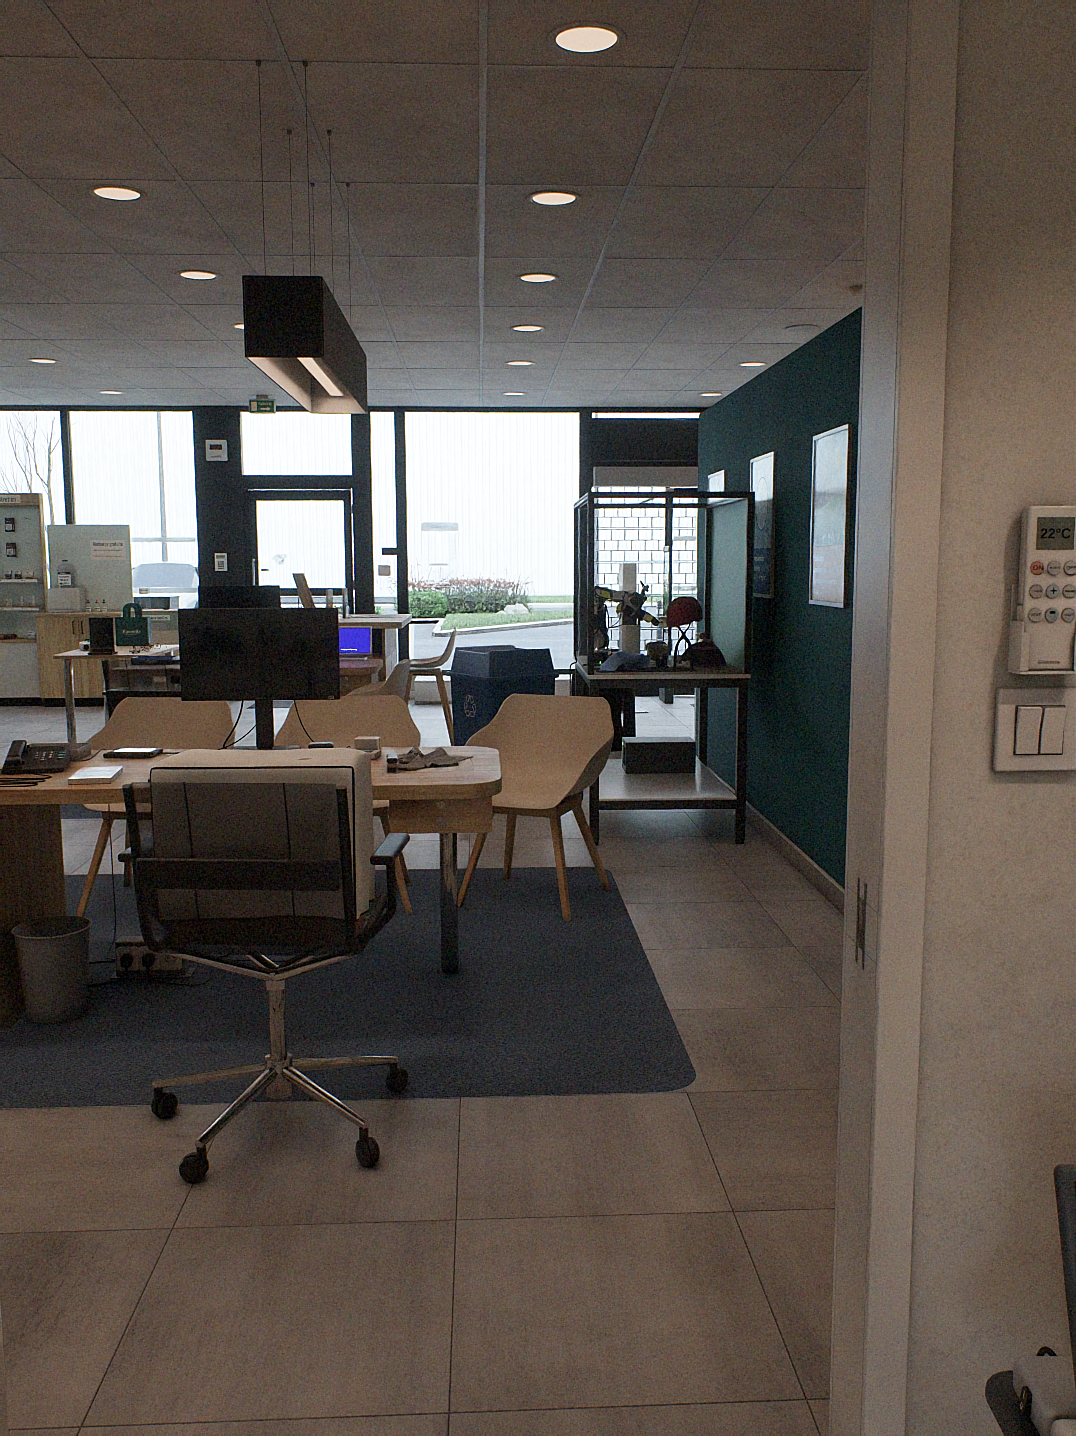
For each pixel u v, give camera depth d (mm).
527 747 5256
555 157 4613
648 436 12286
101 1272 2409
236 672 4099
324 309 3729
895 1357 1263
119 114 4154
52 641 11664
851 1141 1304
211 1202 2671
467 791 3581
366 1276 2393
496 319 7711
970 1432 1290
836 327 4862
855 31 3520
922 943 1206
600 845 5998
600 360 9309
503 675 7254
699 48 3633
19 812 3839
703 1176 2776
